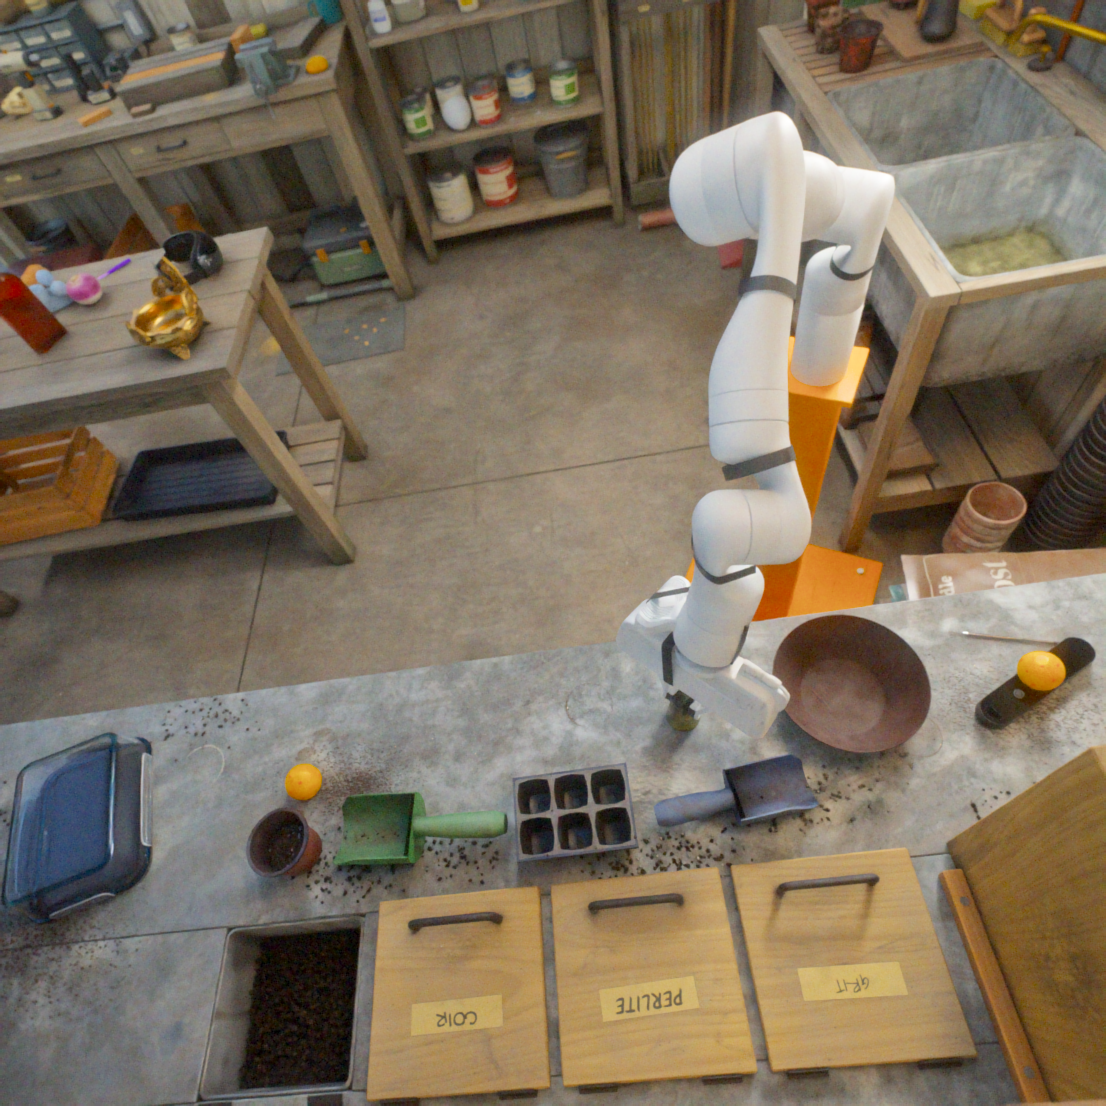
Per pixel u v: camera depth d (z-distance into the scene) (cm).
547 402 248.6
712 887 74.9
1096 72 151.2
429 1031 71.7
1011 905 62.4
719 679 74.2
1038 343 136.4
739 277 270.5
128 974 81.2
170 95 235.9
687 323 260.0
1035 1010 60.9
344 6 232.6
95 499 219.0
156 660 212.7
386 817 85.8
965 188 150.1
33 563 246.1
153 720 100.3
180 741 97.6
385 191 321.6
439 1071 69.7
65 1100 74.9
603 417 239.6
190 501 218.1
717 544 59.6
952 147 183.4
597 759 86.2
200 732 97.9
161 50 267.5
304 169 311.0
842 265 96.8
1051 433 190.7
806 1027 66.8
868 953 69.2
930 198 151.5
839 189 75.5
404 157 274.0
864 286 99.8
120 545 243.9
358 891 82.1
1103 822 47.7
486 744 89.8
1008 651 85.2
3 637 228.6
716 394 60.9
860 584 185.9
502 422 246.7
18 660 222.0
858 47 168.0
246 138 242.4
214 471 224.2
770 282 57.7
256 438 173.1
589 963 72.8
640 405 239.9
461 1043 70.7
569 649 95.5
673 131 299.8
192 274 168.0
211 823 90.0
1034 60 160.3
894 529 195.2
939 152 184.3
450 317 287.5
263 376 286.1
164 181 311.2
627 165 308.1
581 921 75.2
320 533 207.1
